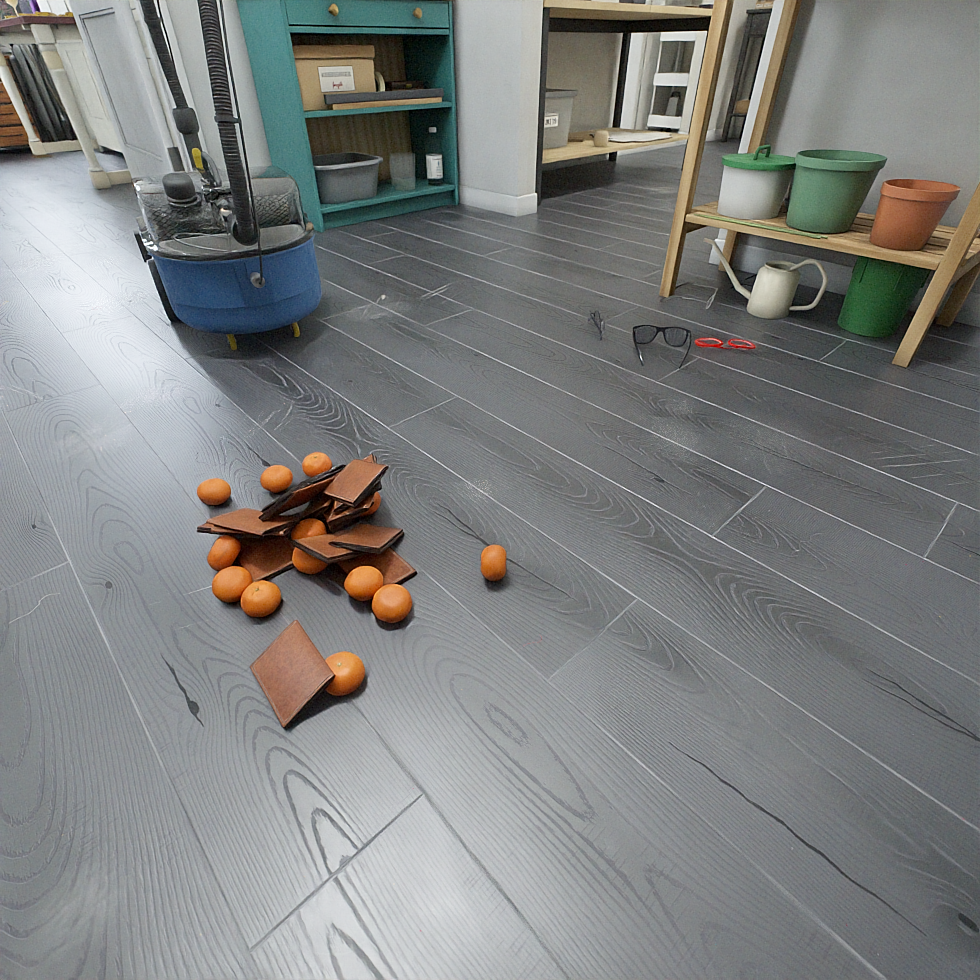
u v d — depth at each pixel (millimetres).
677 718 641
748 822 555
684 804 569
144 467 1036
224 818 560
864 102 1513
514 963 470
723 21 1313
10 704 660
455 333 1518
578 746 616
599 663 699
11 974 466
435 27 2310
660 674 687
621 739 622
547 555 849
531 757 607
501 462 1042
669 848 537
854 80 1509
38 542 879
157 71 2092
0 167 3788
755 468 1022
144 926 492
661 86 4816
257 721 641
